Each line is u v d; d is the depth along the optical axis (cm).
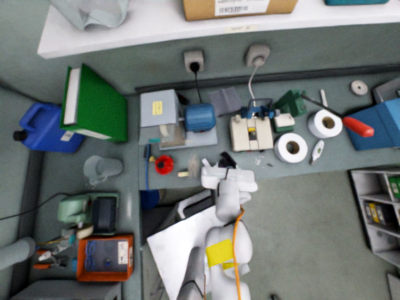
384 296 123.2
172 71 67.2
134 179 71.9
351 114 68.0
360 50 61.6
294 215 144.0
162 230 73.0
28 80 60.8
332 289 127.1
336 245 135.4
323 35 52.4
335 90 77.8
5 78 57.7
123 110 76.6
